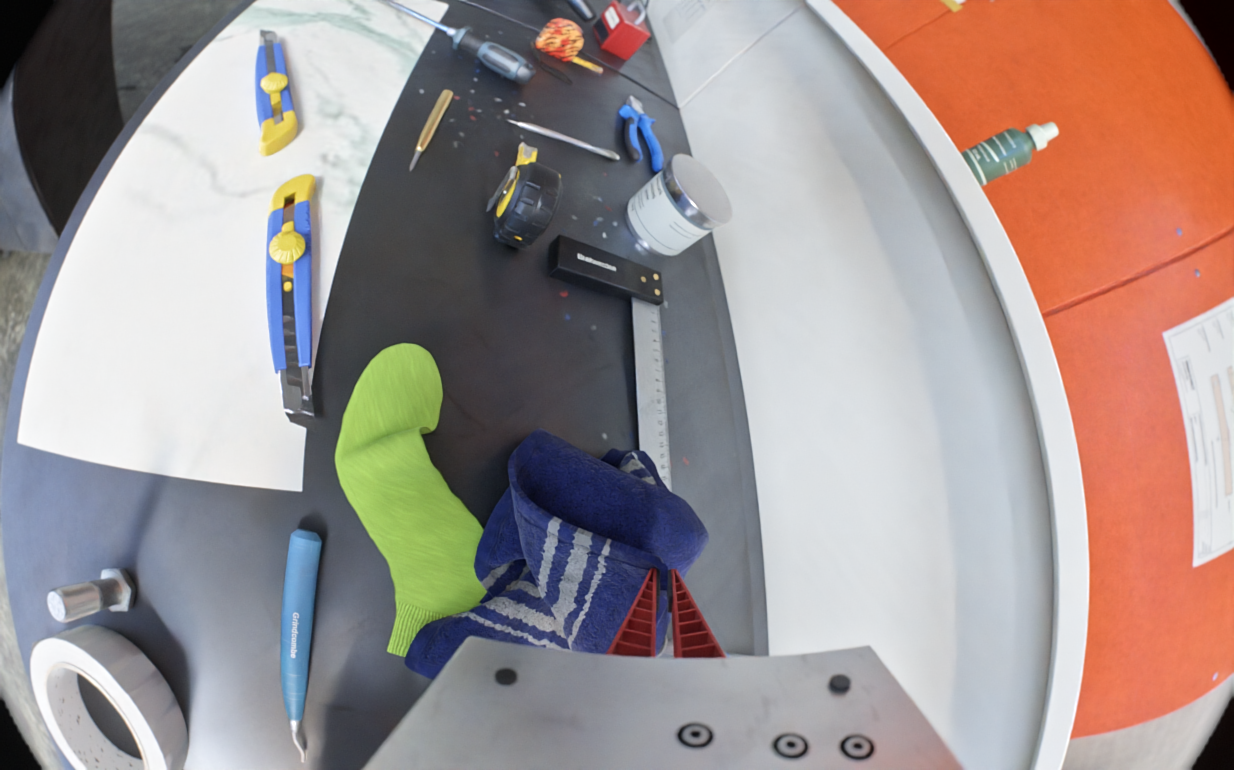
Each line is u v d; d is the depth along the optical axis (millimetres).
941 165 245
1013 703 174
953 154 235
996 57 342
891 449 327
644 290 393
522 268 339
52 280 89
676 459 384
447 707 73
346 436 221
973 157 228
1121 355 254
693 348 445
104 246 123
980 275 264
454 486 258
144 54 513
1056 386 176
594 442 335
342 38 270
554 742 67
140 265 145
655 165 499
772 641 391
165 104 150
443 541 240
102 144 392
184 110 164
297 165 231
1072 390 315
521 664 94
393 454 219
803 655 95
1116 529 236
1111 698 157
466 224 316
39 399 79
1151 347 213
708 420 427
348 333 239
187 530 145
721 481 414
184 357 163
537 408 313
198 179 177
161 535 132
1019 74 318
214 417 171
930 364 303
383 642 199
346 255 248
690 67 617
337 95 261
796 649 366
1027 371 195
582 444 328
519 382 309
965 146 428
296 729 139
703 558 371
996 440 246
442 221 303
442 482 250
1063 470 166
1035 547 202
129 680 72
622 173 465
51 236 309
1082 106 241
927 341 306
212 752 101
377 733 173
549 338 337
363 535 213
